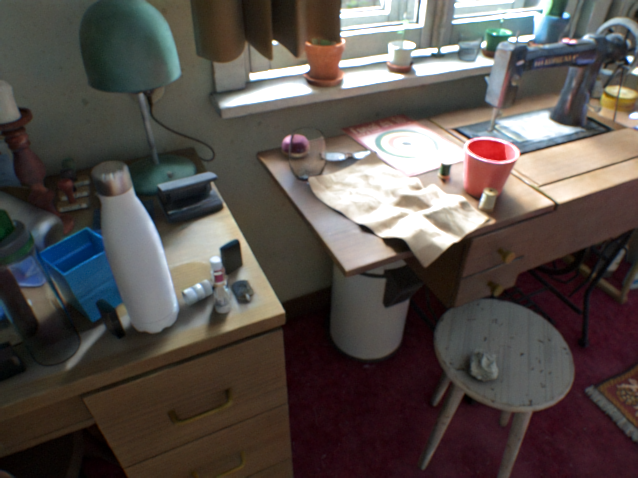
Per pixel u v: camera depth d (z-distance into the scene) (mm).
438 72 1254
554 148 1146
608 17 1544
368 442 1340
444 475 1266
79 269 641
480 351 992
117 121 1052
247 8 876
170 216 887
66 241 687
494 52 1348
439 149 1125
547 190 990
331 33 942
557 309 1763
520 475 1267
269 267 1528
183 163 1041
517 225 930
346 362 1562
